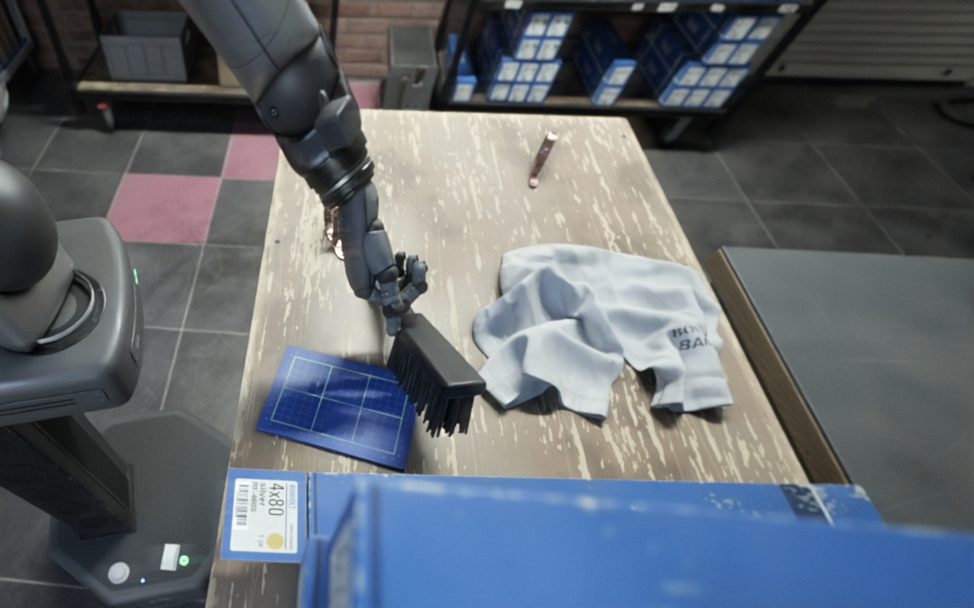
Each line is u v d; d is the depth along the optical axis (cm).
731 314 56.6
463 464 45.8
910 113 214.2
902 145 202.2
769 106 219.8
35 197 37.1
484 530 12.2
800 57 222.3
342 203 40.5
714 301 55.1
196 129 220.8
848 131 208.3
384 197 66.7
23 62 239.3
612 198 65.5
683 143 206.5
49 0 225.8
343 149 36.5
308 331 54.6
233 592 40.2
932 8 202.3
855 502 35.3
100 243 53.0
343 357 52.6
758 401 48.6
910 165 195.1
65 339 46.0
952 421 45.8
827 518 34.8
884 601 11.1
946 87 224.6
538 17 166.5
